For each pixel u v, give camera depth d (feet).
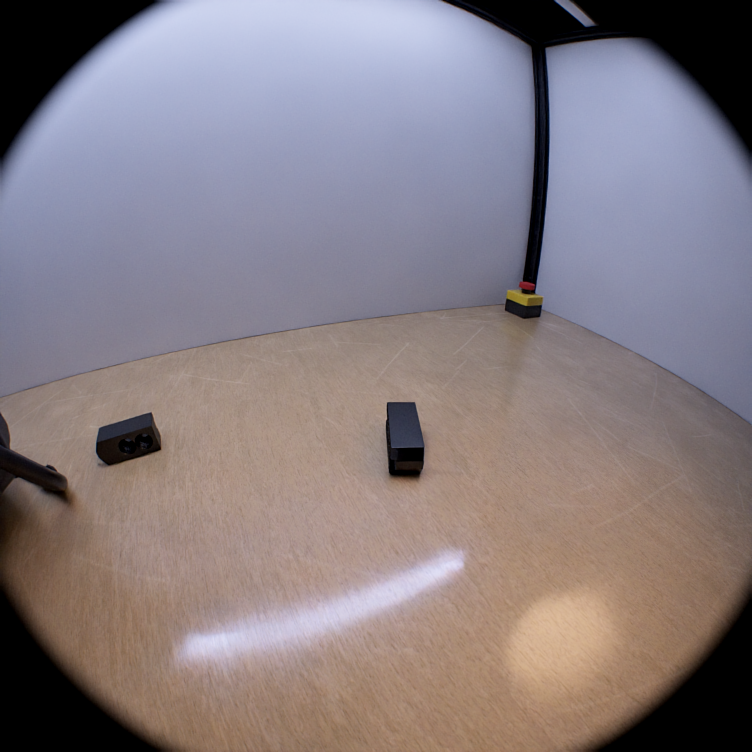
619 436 1.051
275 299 1.814
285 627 0.501
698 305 1.319
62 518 0.581
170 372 1.429
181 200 1.306
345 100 1.396
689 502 0.689
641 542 0.616
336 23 1.069
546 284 2.525
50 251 1.002
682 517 0.646
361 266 1.962
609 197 1.717
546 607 0.522
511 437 1.075
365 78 1.357
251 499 0.807
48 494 0.633
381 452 1.008
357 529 0.747
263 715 0.315
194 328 1.656
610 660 0.356
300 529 0.736
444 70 1.478
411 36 1.263
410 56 1.353
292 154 1.454
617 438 1.041
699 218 1.122
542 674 0.379
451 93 1.592
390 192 1.806
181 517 0.713
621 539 0.644
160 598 0.492
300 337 1.839
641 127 1.208
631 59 0.909
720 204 0.929
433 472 0.932
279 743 0.264
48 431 0.903
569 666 0.378
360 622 0.527
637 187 1.474
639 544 0.612
